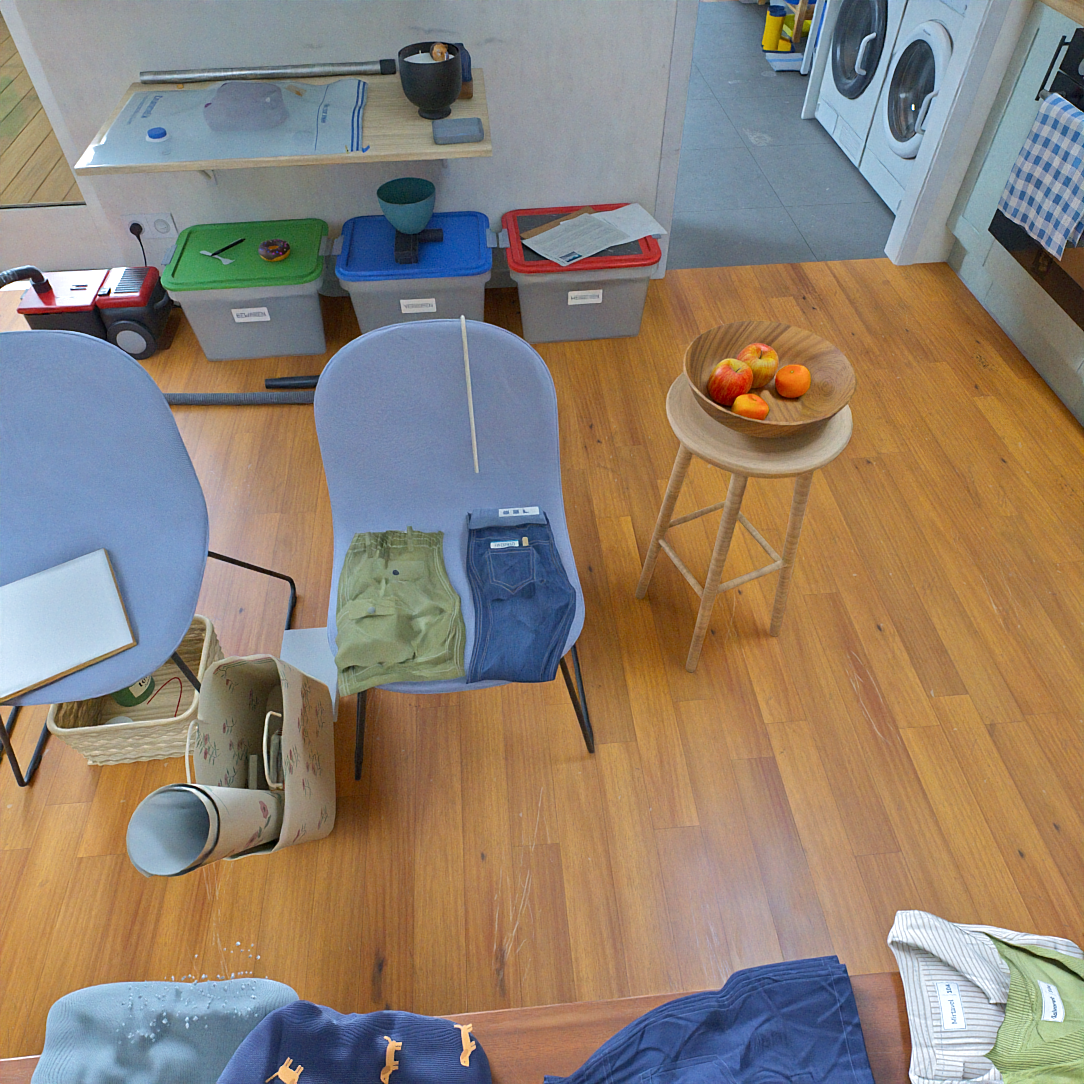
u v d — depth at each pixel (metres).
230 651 1.890
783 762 1.688
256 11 2.240
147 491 1.499
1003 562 2.045
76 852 1.578
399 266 2.465
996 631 1.904
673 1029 0.703
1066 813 1.608
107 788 1.666
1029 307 2.497
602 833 1.591
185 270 2.463
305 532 2.141
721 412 1.330
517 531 1.463
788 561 1.698
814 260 3.047
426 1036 0.676
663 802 1.632
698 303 2.859
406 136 2.060
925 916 0.744
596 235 2.568
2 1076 0.694
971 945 0.725
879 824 1.597
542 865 1.551
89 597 1.403
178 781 1.674
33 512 1.502
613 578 2.024
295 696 1.377
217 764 1.345
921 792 1.641
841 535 2.112
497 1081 0.688
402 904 1.506
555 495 1.522
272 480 2.276
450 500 1.519
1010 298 2.680
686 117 3.974
